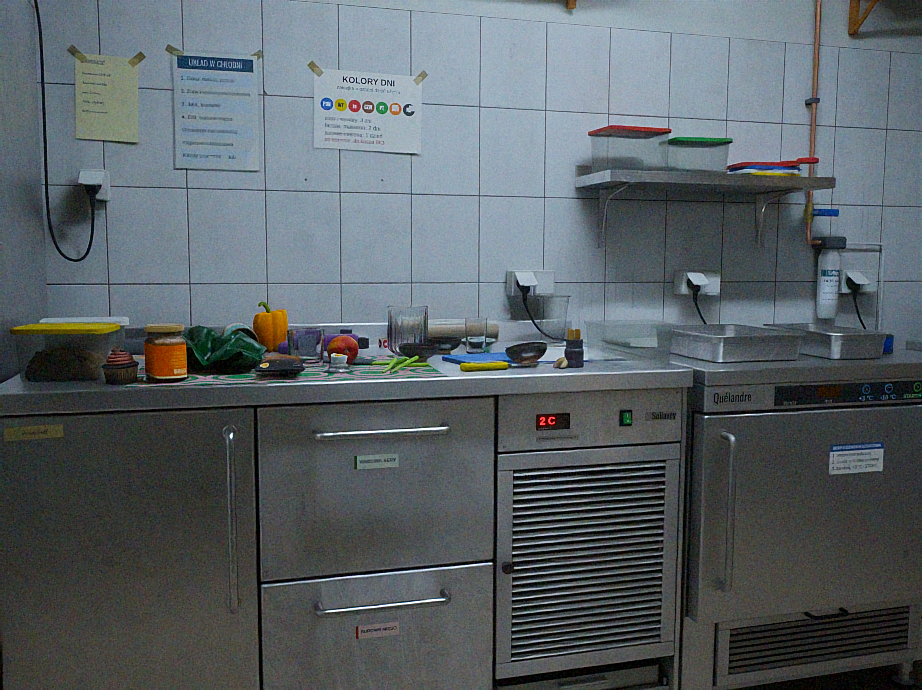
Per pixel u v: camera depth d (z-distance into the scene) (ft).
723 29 8.383
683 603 6.339
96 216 6.994
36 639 5.054
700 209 8.498
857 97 8.866
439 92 7.665
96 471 5.051
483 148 7.830
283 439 5.334
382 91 7.518
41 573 5.024
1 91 5.611
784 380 6.137
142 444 5.107
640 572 6.303
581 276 8.221
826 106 8.776
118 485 5.093
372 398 5.396
